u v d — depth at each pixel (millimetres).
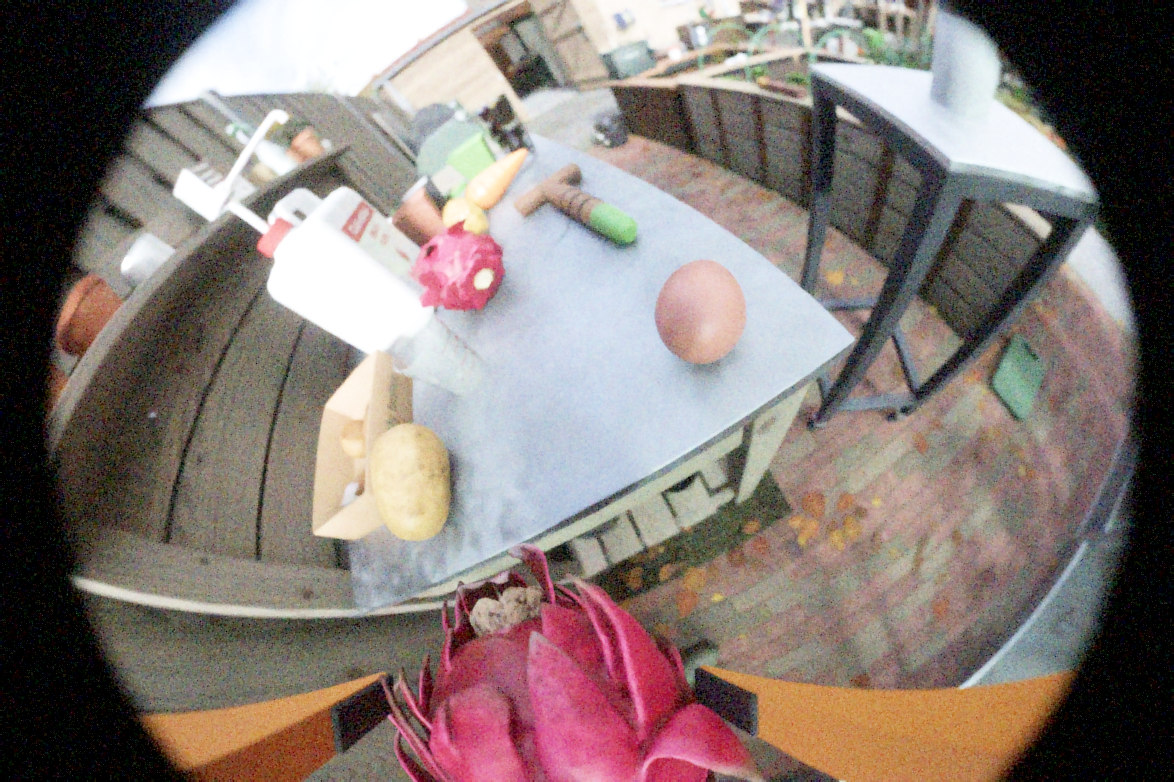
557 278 303
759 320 199
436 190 518
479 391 290
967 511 560
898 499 706
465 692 53
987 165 94
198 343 206
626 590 991
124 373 87
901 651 523
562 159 439
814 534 802
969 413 639
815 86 279
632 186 319
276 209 209
